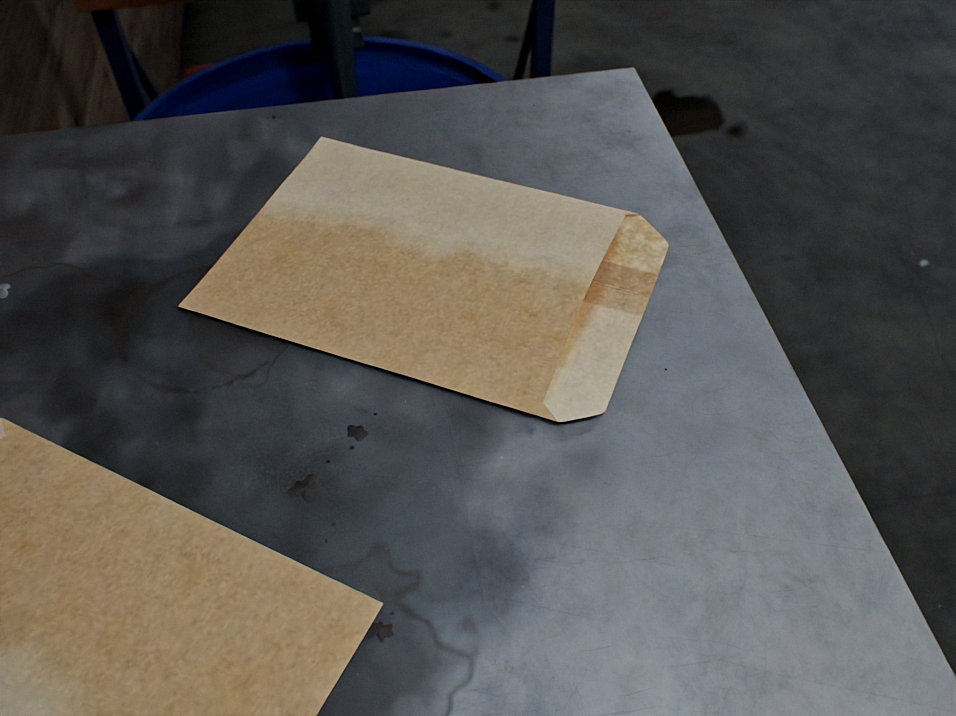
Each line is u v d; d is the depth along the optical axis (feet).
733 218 6.055
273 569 1.223
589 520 1.281
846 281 5.652
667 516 1.284
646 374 1.455
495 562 1.239
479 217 1.682
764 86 7.077
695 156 6.502
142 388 1.447
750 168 6.405
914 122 6.745
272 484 1.323
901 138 6.617
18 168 1.826
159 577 1.214
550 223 1.668
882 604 1.193
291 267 1.613
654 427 1.386
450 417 1.403
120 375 1.466
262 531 1.275
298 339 1.497
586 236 1.639
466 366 1.448
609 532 1.268
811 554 1.242
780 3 7.919
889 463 4.760
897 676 1.131
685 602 1.198
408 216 1.688
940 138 6.612
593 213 1.691
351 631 1.164
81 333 1.527
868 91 7.017
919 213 6.068
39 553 1.233
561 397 1.412
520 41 7.552
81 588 1.200
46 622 1.164
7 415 1.415
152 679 1.123
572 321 1.490
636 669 1.140
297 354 1.491
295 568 1.223
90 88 4.666
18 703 1.098
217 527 1.266
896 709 1.104
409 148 1.856
